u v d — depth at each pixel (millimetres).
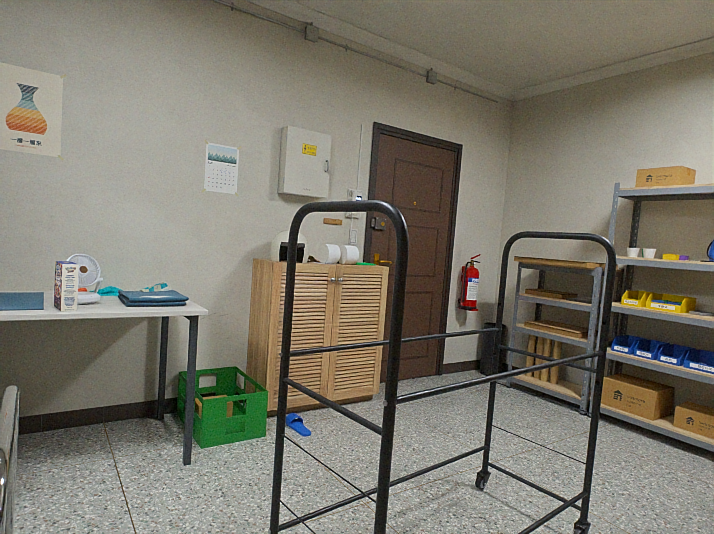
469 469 2433
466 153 4115
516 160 4364
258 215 3070
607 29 3050
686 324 3182
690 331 3162
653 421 3039
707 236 3094
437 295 4084
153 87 2638
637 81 3486
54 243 2443
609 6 2772
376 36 3383
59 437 2446
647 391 3081
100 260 2572
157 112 2662
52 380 2499
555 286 4001
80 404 2586
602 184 3685
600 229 3690
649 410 3069
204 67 2784
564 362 1618
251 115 2977
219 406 2469
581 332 3485
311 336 2996
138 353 2732
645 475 2516
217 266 2948
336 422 2926
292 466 2324
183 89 2729
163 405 2768
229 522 1838
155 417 2794
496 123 4299
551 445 2821
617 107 3603
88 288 2553
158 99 2659
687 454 2840
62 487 1991
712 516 2151
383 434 1077
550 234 2001
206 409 2430
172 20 2659
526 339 4227
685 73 3224
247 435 2577
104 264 2585
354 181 3473
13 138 2302
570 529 1964
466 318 4329
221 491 2052
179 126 2737
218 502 1967
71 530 1720
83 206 2501
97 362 2614
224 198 2930
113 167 2564
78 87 2436
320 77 3228
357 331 3196
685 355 2980
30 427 2463
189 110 2760
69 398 2553
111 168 2559
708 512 2184
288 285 1420
